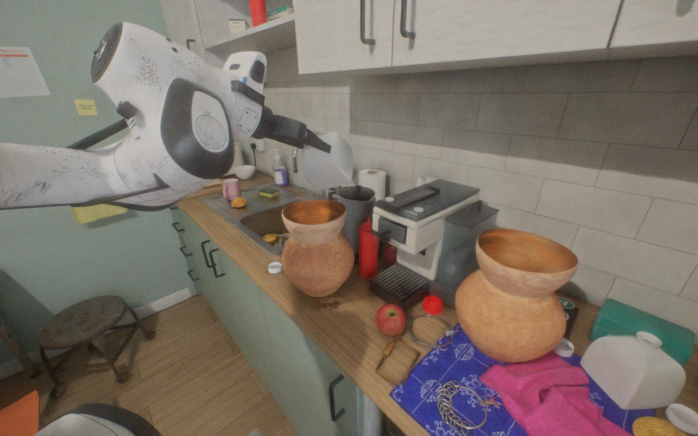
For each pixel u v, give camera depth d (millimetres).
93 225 1640
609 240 666
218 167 326
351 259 753
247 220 1301
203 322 1920
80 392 1491
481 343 552
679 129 537
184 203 1459
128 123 299
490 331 524
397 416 499
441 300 727
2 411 956
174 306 2070
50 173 284
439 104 872
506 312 513
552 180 713
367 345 632
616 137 604
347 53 670
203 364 1625
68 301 1671
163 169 305
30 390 1508
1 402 1453
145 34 294
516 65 667
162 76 299
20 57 1280
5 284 1473
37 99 1353
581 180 670
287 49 1356
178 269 2041
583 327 663
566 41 382
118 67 276
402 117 985
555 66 642
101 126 1533
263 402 1420
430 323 686
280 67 1443
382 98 1023
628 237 639
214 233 1145
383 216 682
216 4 1287
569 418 476
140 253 1847
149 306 1974
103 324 1439
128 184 336
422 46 531
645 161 583
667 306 626
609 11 345
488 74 747
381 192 1075
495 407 503
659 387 470
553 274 458
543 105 680
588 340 630
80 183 306
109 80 282
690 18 304
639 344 488
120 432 271
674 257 594
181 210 1565
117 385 1522
